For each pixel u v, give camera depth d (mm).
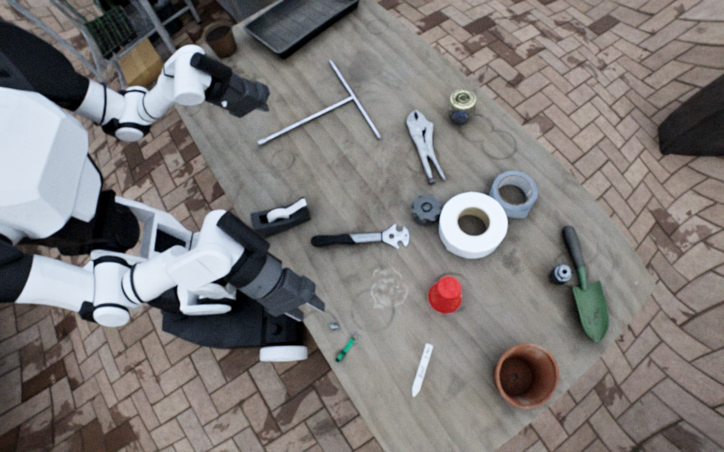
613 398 1410
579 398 1450
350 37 1243
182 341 1779
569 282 873
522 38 2166
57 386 1770
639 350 1460
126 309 676
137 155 2234
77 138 656
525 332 849
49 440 1674
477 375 832
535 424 1449
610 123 1889
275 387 1650
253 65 1257
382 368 864
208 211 2015
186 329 1619
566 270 822
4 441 1710
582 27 2176
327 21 1238
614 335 809
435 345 866
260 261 677
